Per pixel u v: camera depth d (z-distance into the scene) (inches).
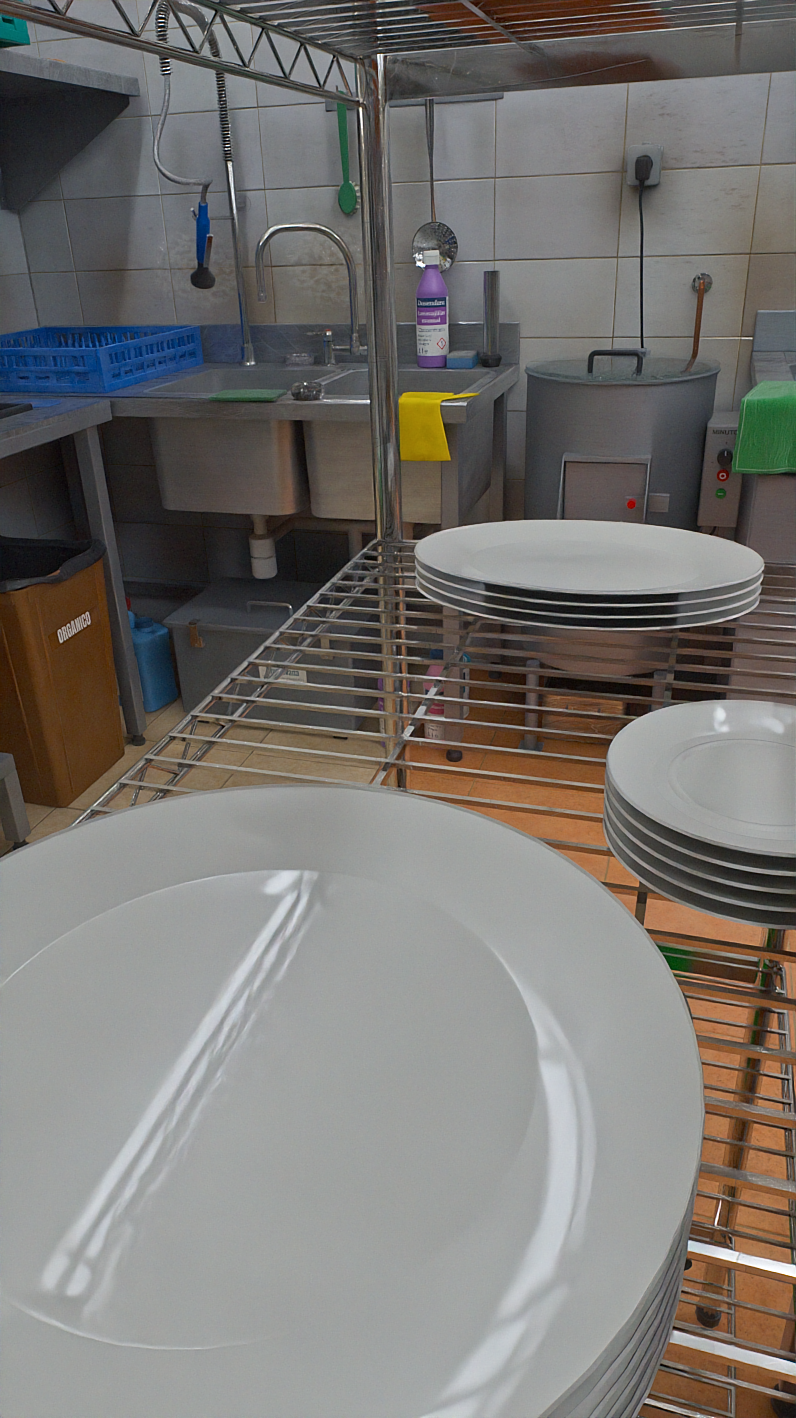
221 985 11.29
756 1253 49.62
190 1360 7.54
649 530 28.66
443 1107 9.64
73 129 99.48
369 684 101.59
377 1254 8.29
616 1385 7.57
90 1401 7.21
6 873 12.86
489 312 94.00
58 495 118.71
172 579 122.11
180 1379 7.38
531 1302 7.66
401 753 20.76
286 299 102.54
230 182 96.04
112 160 101.52
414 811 13.86
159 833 13.73
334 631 94.94
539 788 90.41
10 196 104.54
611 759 16.29
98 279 107.66
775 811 15.06
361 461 86.18
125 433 115.00
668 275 91.08
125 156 100.95
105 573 92.03
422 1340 7.50
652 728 17.33
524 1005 10.83
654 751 16.82
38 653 82.78
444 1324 7.61
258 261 92.52
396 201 95.21
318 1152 9.22
